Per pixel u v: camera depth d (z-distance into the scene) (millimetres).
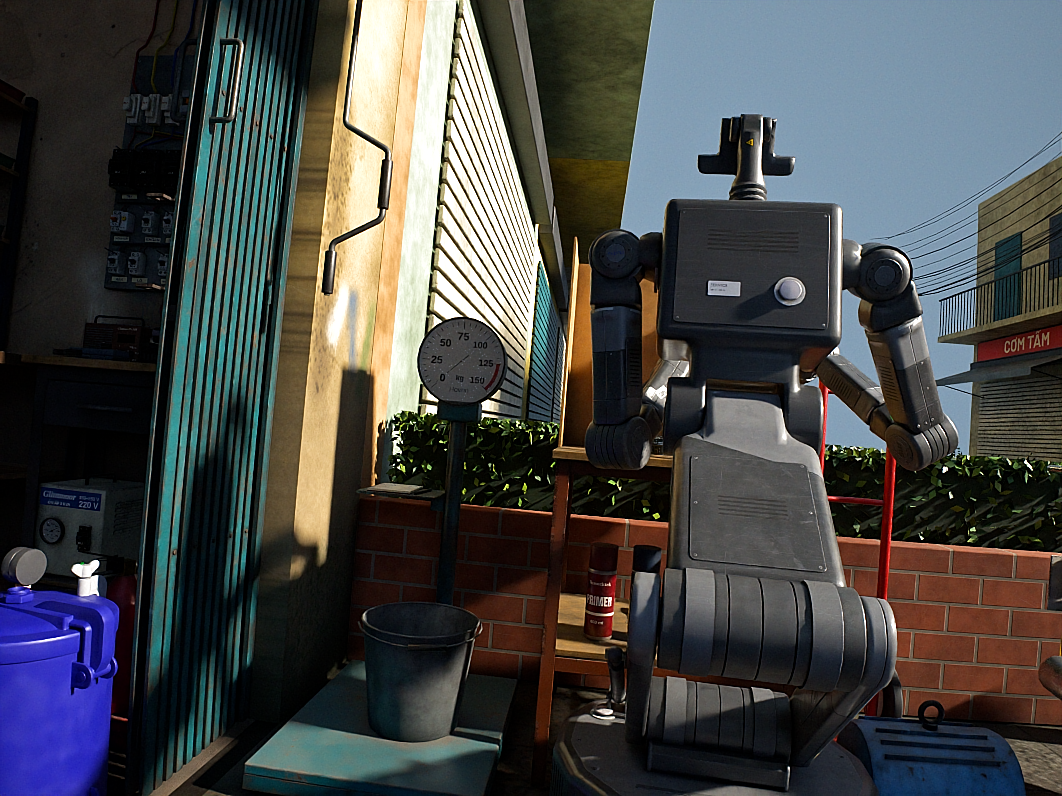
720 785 961
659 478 1390
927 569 1875
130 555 1939
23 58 2194
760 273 1039
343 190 1709
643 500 2089
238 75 1230
